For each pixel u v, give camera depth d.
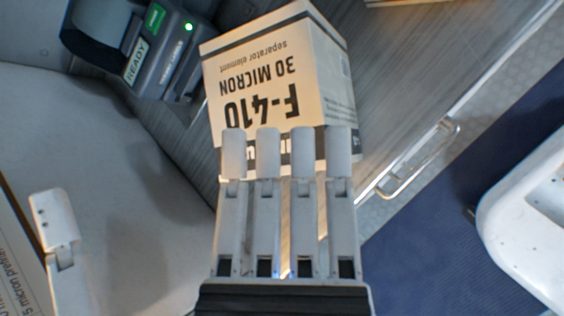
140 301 0.271
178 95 0.385
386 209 1.171
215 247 0.146
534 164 0.672
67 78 0.476
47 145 0.347
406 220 1.134
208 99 0.271
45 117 0.380
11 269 0.219
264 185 0.160
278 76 0.233
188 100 0.412
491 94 0.973
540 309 0.953
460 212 1.043
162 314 0.274
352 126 0.291
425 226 1.103
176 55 0.353
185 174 0.453
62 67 0.471
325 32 0.250
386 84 0.298
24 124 0.350
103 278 0.267
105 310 0.248
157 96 0.378
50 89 0.429
